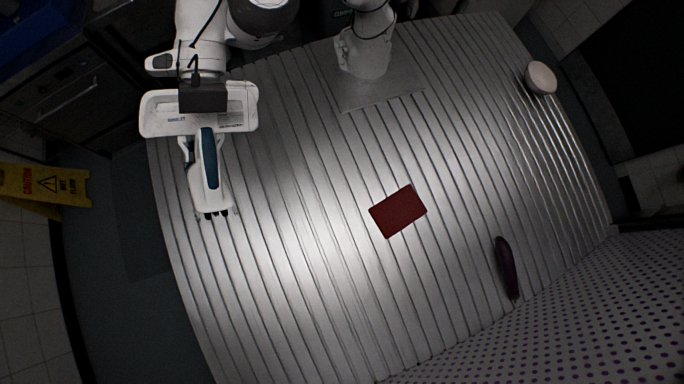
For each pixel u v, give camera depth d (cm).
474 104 79.4
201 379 123.6
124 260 134.9
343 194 72.3
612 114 142.5
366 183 73.1
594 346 35.6
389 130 76.4
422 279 68.4
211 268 67.5
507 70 83.3
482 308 67.0
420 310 66.7
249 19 28.8
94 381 116.5
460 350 61.1
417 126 76.9
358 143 75.3
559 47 168.5
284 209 71.1
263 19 29.1
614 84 132.9
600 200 74.6
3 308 82.0
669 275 37.2
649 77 107.6
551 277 68.9
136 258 135.6
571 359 36.4
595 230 72.9
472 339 63.5
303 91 78.2
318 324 65.5
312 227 71.6
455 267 69.2
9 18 65.7
